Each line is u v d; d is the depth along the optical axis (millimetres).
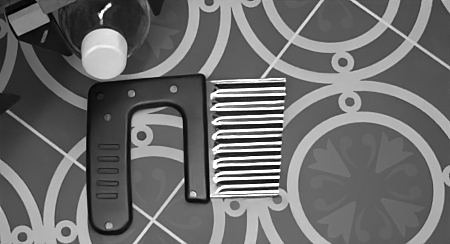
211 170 981
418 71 1008
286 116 998
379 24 1017
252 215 978
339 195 982
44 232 974
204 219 977
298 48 1012
